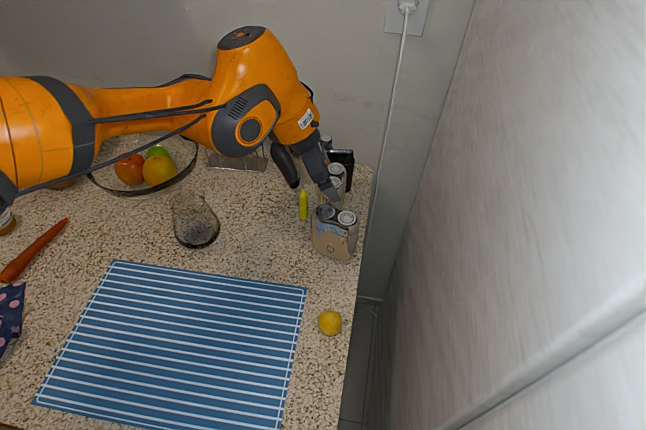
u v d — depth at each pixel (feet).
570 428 0.619
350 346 4.640
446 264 1.667
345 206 2.808
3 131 1.026
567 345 0.698
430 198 2.322
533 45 1.041
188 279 2.365
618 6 0.660
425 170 2.694
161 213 2.708
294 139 1.957
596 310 0.611
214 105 1.580
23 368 1.975
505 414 0.867
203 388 1.951
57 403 1.869
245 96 1.597
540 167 0.895
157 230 2.609
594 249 0.638
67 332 2.117
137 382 1.956
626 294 0.552
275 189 2.897
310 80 2.653
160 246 2.524
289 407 1.913
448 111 2.163
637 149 0.566
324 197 2.420
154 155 2.744
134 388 1.936
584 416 0.589
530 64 1.045
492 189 1.216
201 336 2.131
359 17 2.264
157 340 2.106
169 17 2.467
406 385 2.125
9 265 2.279
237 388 1.958
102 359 2.024
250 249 2.534
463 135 1.718
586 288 0.644
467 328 1.244
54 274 2.355
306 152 2.105
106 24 2.580
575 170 0.737
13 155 1.074
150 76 2.858
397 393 2.374
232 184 2.917
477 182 1.393
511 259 0.982
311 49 2.475
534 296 0.826
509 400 0.954
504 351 0.932
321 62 2.534
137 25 2.549
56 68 2.947
